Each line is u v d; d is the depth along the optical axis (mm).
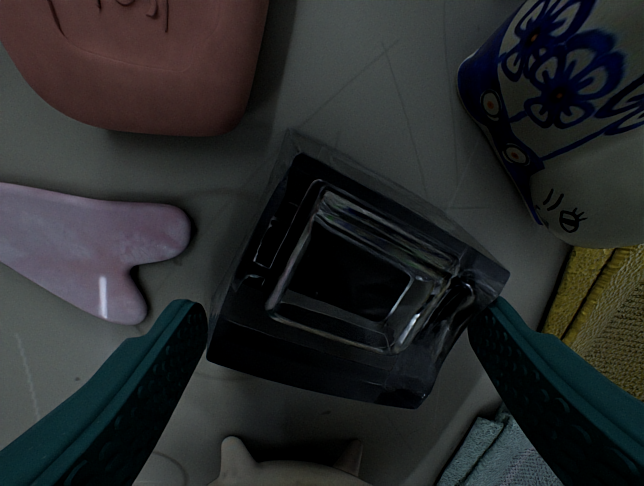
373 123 110
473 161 123
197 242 113
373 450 177
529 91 80
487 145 122
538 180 105
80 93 67
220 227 113
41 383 118
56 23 62
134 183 100
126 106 70
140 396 59
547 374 58
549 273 156
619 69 67
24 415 122
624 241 91
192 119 77
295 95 102
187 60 69
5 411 120
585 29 67
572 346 152
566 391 54
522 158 106
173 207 102
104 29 63
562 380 56
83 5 61
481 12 102
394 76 105
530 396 62
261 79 98
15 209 89
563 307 152
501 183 129
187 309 92
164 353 73
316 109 105
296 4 90
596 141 83
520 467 193
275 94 101
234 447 138
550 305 166
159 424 64
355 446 160
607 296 142
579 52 68
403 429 175
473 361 165
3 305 104
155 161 100
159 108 72
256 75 97
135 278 112
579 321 147
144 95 69
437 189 124
